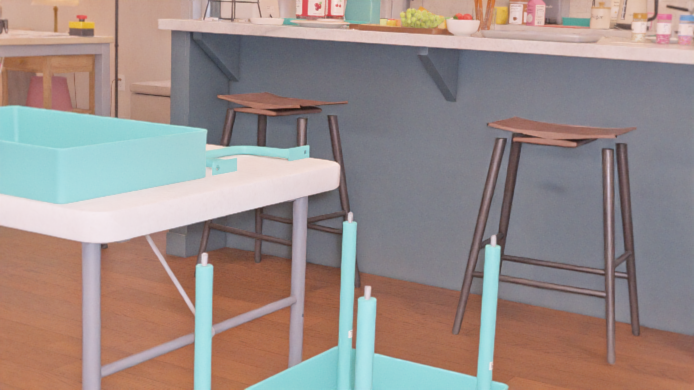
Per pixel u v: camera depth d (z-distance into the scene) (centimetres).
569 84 359.0
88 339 149.0
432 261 394.8
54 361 300.9
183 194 154.6
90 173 147.4
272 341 325.8
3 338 318.5
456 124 382.5
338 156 379.3
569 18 564.7
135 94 699.5
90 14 790.4
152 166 158.0
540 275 373.4
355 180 407.5
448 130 384.4
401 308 366.0
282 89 419.4
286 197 175.3
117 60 744.8
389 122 396.5
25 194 146.7
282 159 191.0
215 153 188.1
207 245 433.8
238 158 190.1
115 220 142.2
